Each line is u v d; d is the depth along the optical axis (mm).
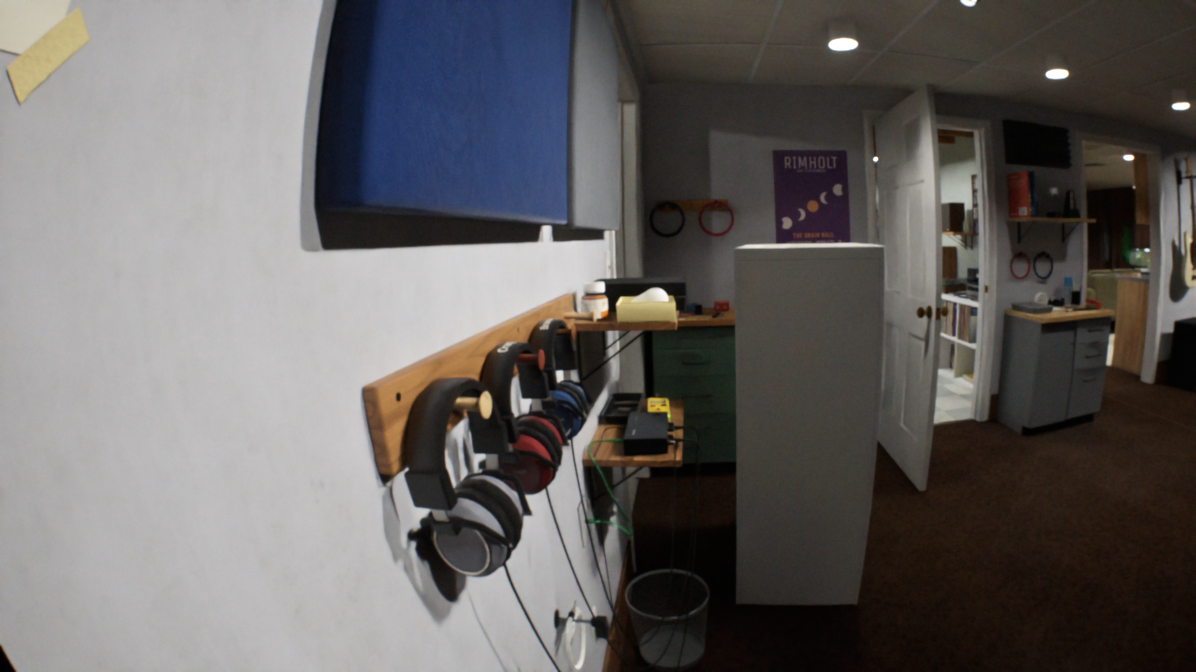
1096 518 1626
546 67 719
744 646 1300
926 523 1945
